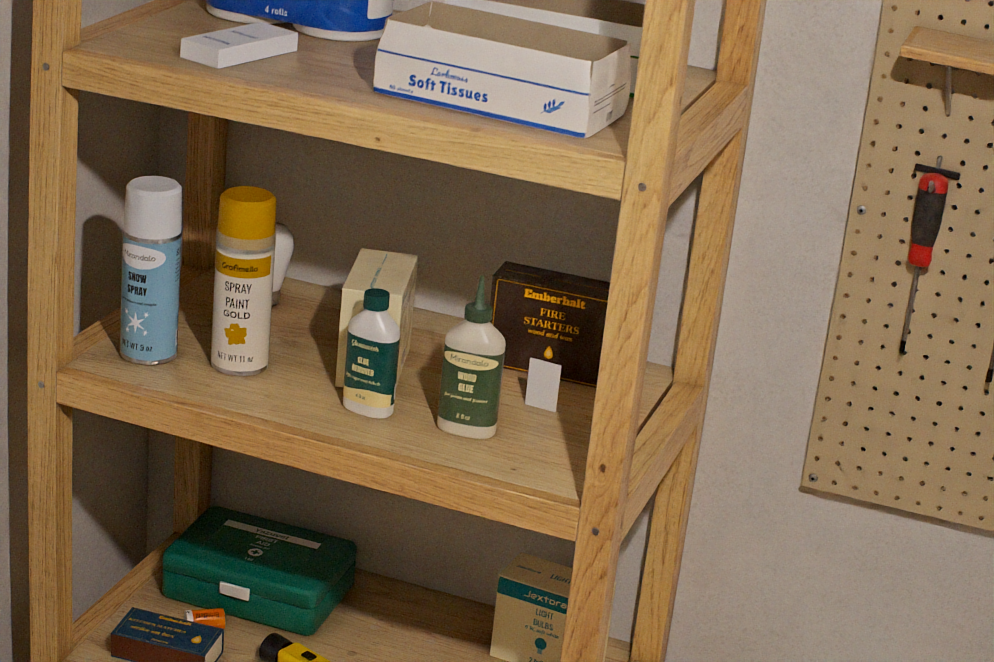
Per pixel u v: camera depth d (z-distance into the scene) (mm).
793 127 2119
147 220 2052
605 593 1936
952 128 2031
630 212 1787
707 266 2166
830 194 2130
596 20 1963
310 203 2359
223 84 1887
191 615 2315
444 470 1959
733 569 2330
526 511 1933
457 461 1981
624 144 1824
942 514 2184
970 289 2084
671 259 2222
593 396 2162
